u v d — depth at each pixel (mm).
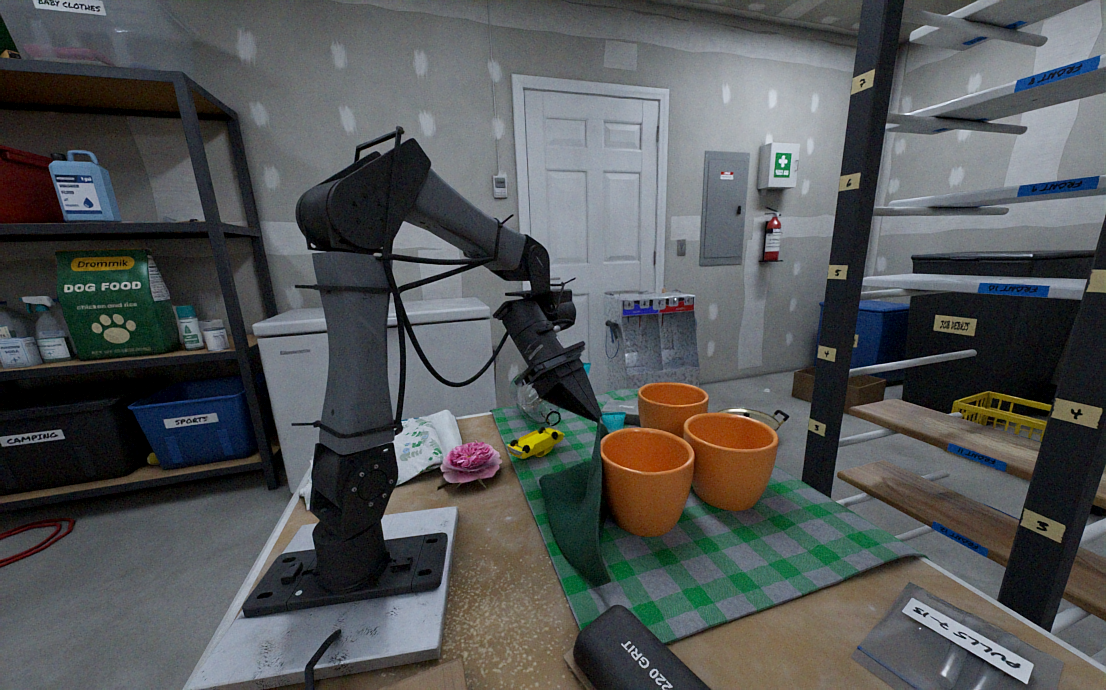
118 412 1737
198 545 1555
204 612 1253
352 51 2019
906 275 812
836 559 432
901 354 2935
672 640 353
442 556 432
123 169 1851
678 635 356
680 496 457
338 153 2094
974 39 719
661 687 286
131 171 1861
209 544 1558
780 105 2844
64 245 1845
